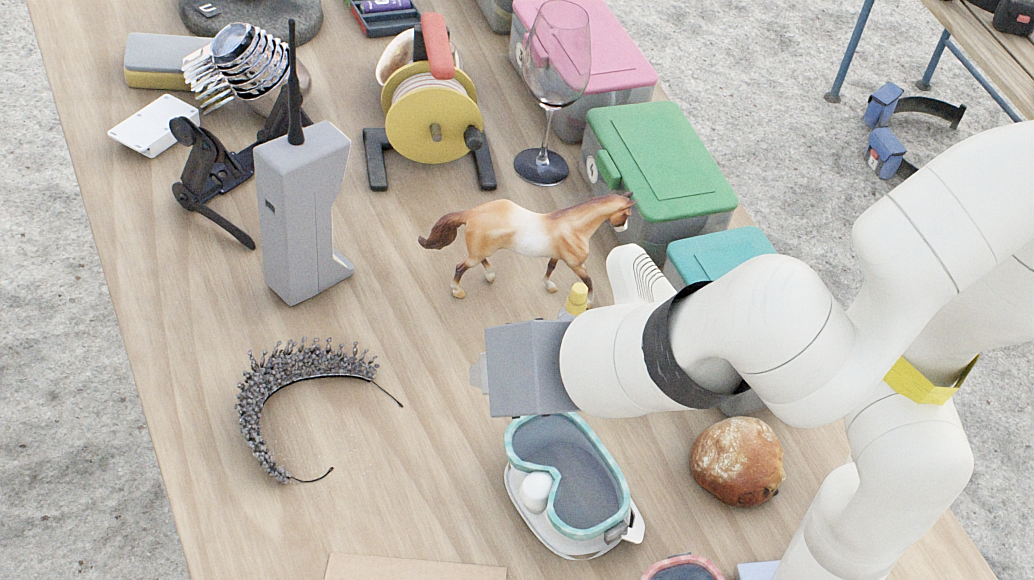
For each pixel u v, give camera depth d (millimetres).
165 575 1733
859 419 894
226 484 1054
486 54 1560
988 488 2302
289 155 1073
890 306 627
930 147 3006
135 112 1316
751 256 1309
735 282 623
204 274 1198
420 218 1333
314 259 1177
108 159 1261
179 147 1300
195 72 1300
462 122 1334
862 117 3000
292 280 1169
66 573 1694
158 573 1732
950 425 876
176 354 1127
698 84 2901
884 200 627
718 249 1302
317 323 1198
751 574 1128
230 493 1050
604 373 710
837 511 934
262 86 1307
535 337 739
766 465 1175
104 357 1940
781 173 2764
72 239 2075
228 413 1102
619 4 3031
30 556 1695
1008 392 2496
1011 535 2240
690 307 661
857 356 637
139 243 1200
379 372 1180
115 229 1203
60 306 1979
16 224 2062
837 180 2807
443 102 1304
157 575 1729
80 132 1274
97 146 1268
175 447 1064
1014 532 2247
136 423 1879
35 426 1827
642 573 1115
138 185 1249
